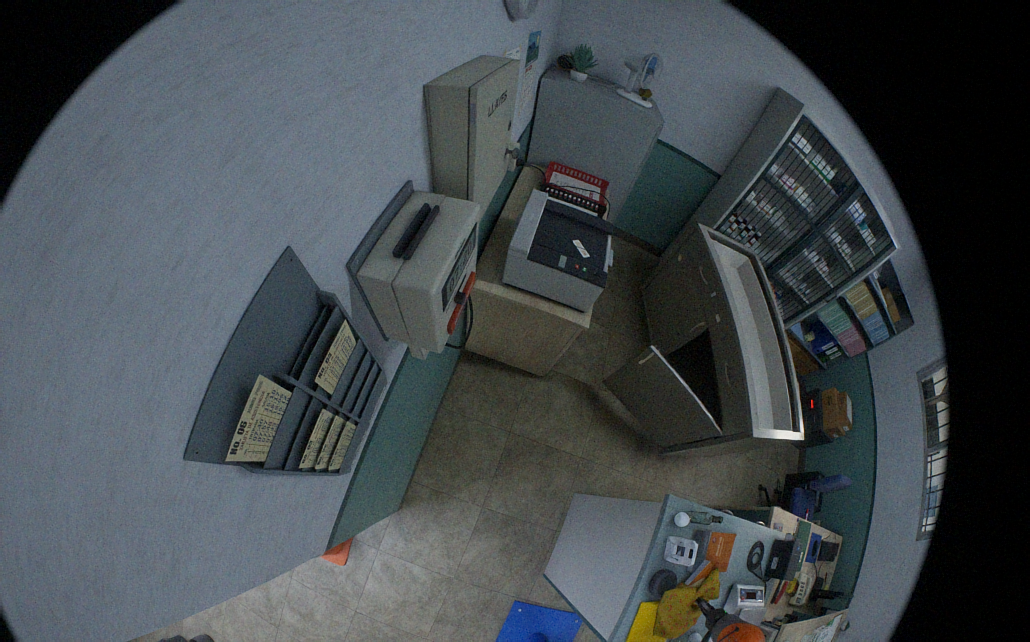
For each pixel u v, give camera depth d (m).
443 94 0.290
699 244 1.147
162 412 0.175
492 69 0.297
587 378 1.831
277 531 0.421
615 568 0.937
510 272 1.055
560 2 0.386
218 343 0.219
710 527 0.775
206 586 0.256
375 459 0.861
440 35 0.209
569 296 1.051
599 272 0.925
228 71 0.070
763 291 1.107
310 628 1.512
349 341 0.403
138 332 0.133
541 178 1.306
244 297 0.229
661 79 0.663
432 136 0.379
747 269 1.161
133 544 0.149
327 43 0.113
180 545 0.213
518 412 1.794
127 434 0.142
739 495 1.615
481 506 1.683
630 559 0.875
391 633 1.515
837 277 0.744
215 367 0.225
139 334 0.134
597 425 1.766
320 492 0.554
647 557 0.782
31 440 0.050
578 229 0.990
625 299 1.958
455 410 1.803
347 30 0.112
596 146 1.079
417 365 0.947
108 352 0.111
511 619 1.515
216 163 0.126
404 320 0.483
